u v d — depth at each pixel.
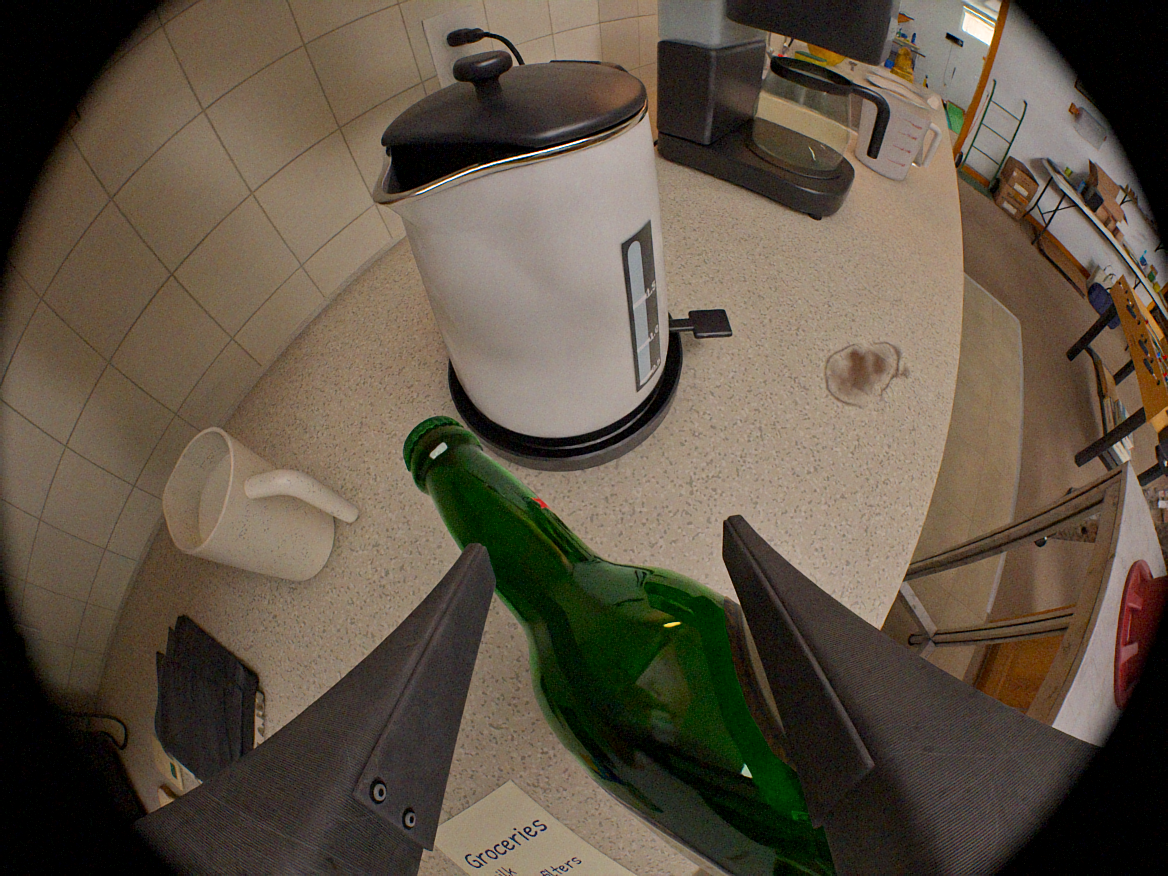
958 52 2.438
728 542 0.087
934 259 0.374
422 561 0.273
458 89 0.137
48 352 0.113
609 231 0.156
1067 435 1.082
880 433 0.285
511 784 0.200
